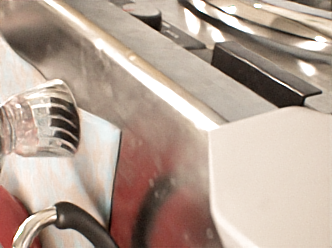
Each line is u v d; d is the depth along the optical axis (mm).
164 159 330
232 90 319
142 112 342
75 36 404
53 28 435
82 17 403
